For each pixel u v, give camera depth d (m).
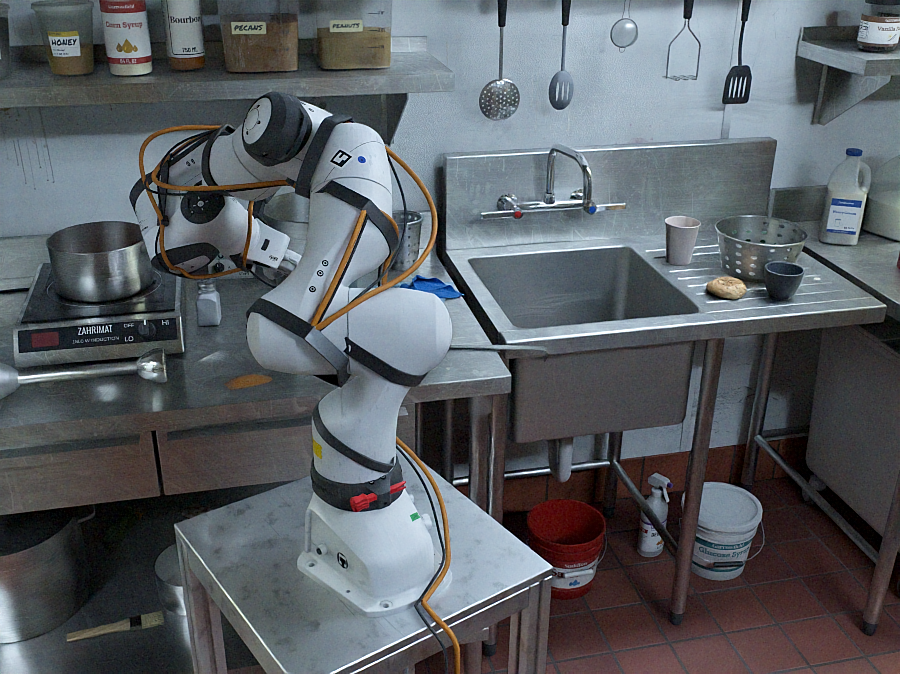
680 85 2.583
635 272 2.582
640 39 2.504
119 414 1.776
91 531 2.544
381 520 1.272
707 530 2.709
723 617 2.642
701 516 2.728
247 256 1.706
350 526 1.268
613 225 2.650
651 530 2.825
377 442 1.254
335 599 1.274
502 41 2.343
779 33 2.586
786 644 2.552
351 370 1.208
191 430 1.825
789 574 2.809
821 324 2.248
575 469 2.929
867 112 2.750
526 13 2.407
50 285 2.100
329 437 1.240
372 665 1.197
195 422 1.815
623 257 2.622
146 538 2.520
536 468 2.907
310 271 1.207
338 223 1.234
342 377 1.211
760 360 3.036
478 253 2.547
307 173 1.290
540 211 2.581
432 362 1.214
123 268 2.013
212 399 1.830
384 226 1.251
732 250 2.375
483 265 2.542
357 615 1.247
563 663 2.482
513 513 3.055
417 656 1.242
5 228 2.335
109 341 1.936
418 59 2.262
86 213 2.364
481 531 1.409
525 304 2.620
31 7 2.147
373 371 1.203
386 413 1.240
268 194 1.533
